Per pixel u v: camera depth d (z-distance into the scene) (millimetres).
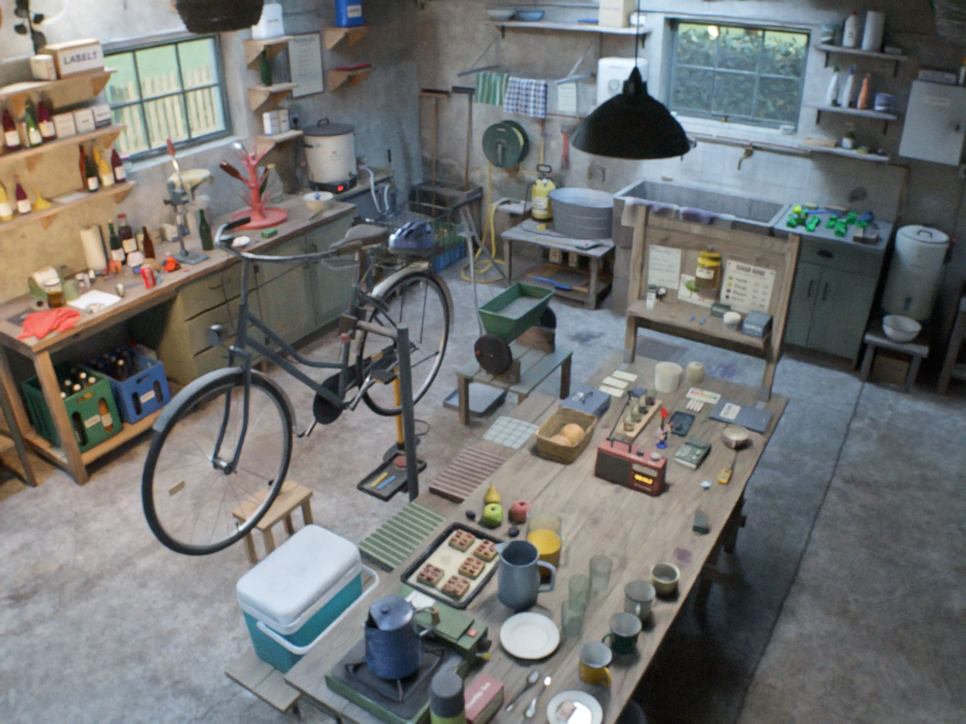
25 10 2170
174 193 4024
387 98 5985
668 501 2505
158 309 4223
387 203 5853
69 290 3716
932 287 4440
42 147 3520
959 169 4360
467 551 2308
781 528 3485
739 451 2741
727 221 4727
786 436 4136
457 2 5713
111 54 4068
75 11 3662
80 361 4297
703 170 5281
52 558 3329
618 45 5218
